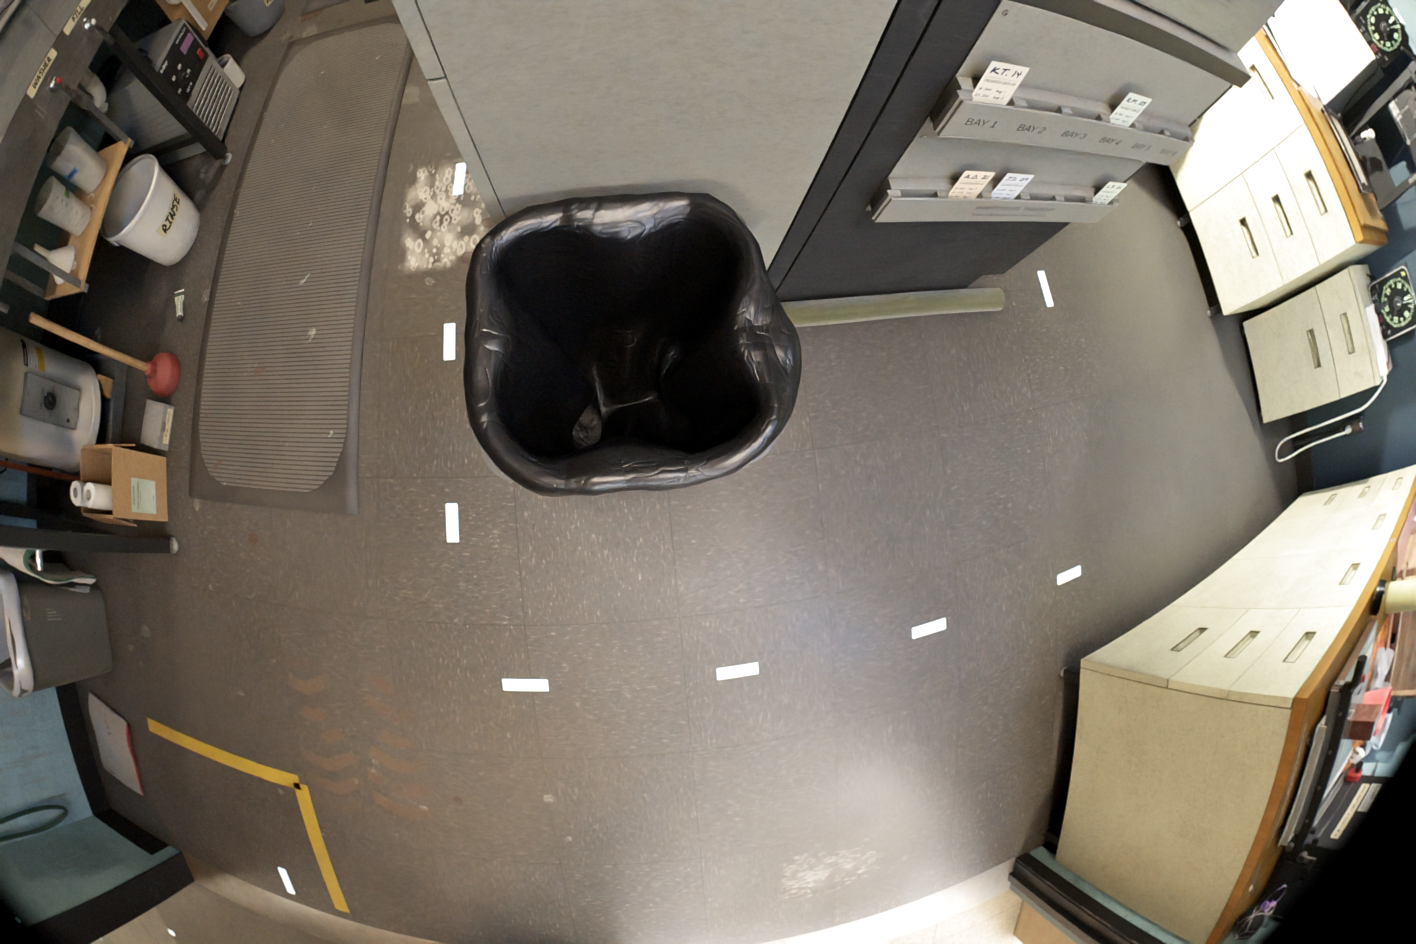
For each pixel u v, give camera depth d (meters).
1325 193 0.592
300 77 1.380
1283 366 0.933
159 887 0.390
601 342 1.017
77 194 0.803
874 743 0.847
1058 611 0.921
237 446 1.019
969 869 0.686
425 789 0.794
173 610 0.869
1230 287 1.035
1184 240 1.270
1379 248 0.555
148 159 1.019
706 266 0.744
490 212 0.699
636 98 0.516
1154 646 0.665
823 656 0.919
